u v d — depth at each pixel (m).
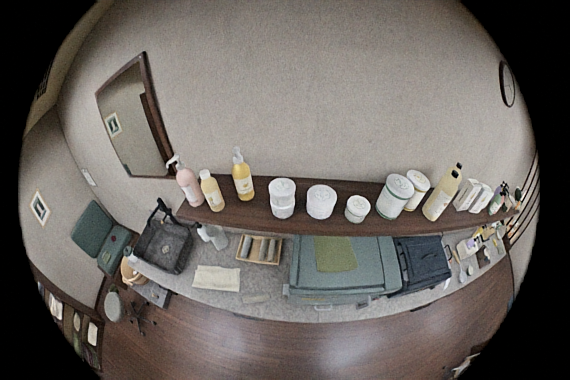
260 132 0.545
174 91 0.449
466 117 0.299
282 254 0.904
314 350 0.958
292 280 0.497
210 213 0.534
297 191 0.596
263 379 0.729
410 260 0.588
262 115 0.501
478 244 0.616
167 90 0.444
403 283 0.528
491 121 0.217
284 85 0.425
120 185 0.936
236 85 0.436
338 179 0.639
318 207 0.464
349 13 0.231
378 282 0.449
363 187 0.596
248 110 0.493
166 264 0.806
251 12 0.265
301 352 0.955
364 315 0.588
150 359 0.614
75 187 0.899
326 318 0.613
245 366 0.837
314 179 0.642
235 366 0.826
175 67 0.384
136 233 1.637
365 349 0.861
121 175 0.840
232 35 0.320
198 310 1.251
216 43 0.337
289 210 0.492
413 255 0.600
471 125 0.305
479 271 0.442
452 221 0.413
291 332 1.123
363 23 0.243
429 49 0.214
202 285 0.734
